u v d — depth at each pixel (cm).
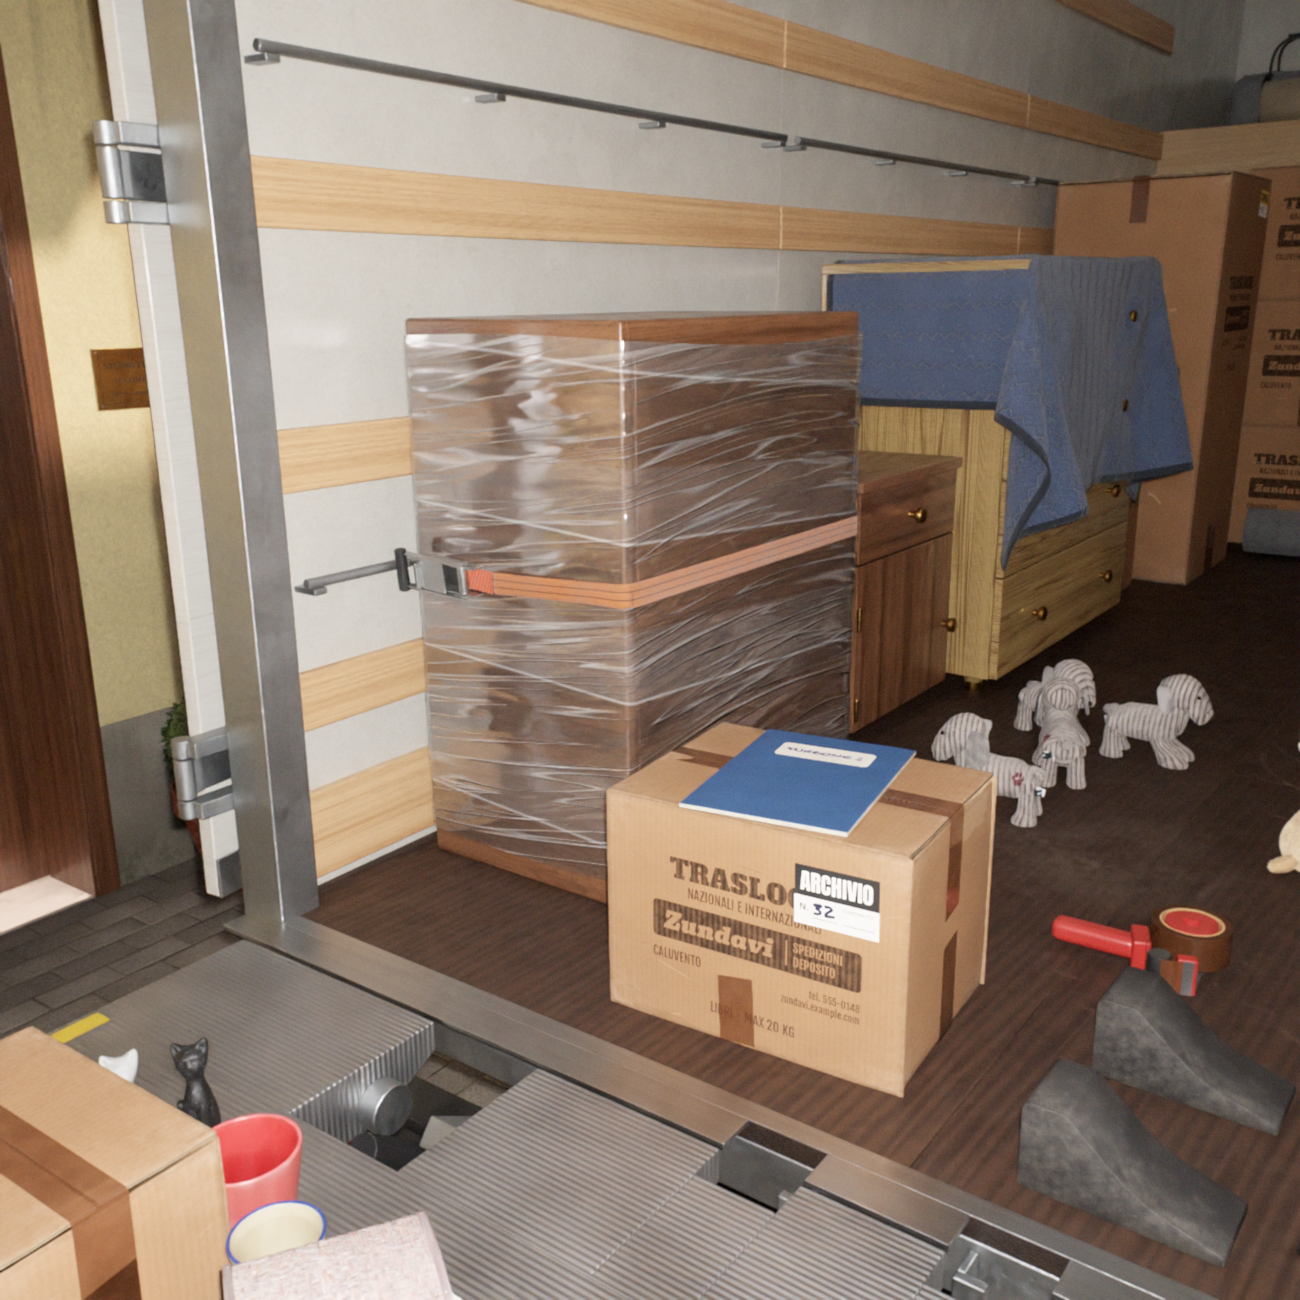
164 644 395.5
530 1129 142.8
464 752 205.1
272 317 179.4
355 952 181.1
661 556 183.0
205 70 159.4
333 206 182.8
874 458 273.3
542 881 201.2
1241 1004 167.0
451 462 192.1
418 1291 97.4
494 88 200.5
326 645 196.0
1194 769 247.5
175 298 176.2
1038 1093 132.1
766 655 212.0
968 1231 130.0
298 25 176.1
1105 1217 128.5
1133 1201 126.3
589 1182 134.3
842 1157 137.8
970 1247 130.3
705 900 155.9
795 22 274.8
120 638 383.3
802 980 151.0
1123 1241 126.0
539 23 213.0
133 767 393.4
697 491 187.9
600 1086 150.2
